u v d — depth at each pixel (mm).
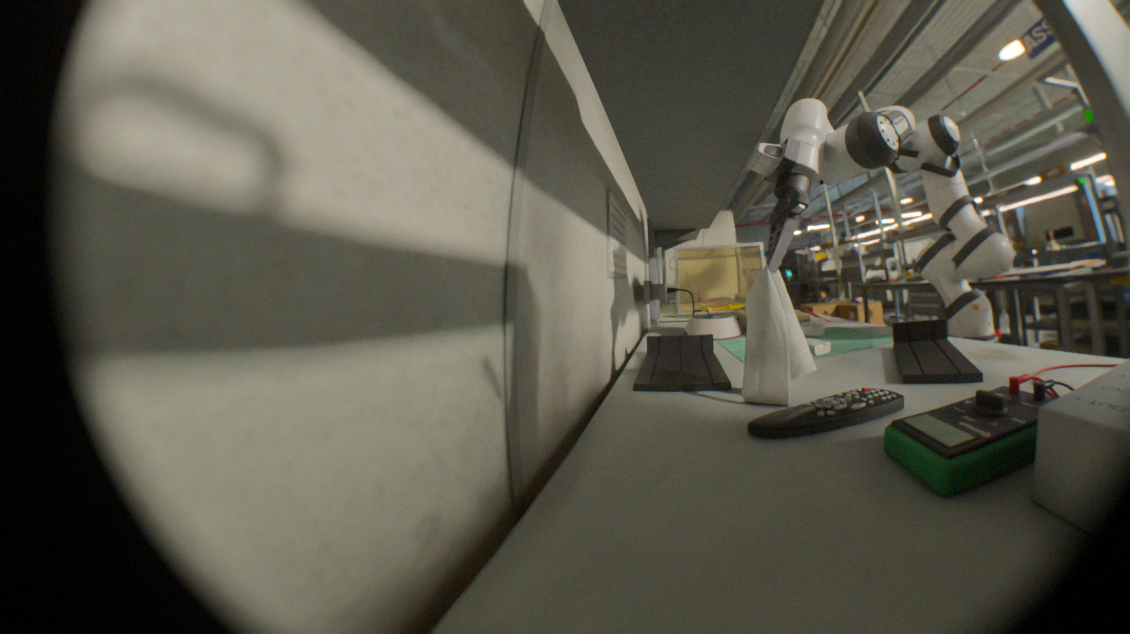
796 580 77
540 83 302
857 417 220
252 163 56
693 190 762
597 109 571
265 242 60
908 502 101
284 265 66
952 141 438
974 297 410
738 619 63
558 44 360
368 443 81
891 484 123
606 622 68
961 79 4492
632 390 427
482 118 198
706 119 425
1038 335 1064
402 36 119
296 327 67
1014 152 7422
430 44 140
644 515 149
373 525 66
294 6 62
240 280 51
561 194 354
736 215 7133
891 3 1221
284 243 67
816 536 103
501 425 178
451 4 154
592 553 114
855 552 82
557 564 103
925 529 76
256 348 51
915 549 67
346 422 75
